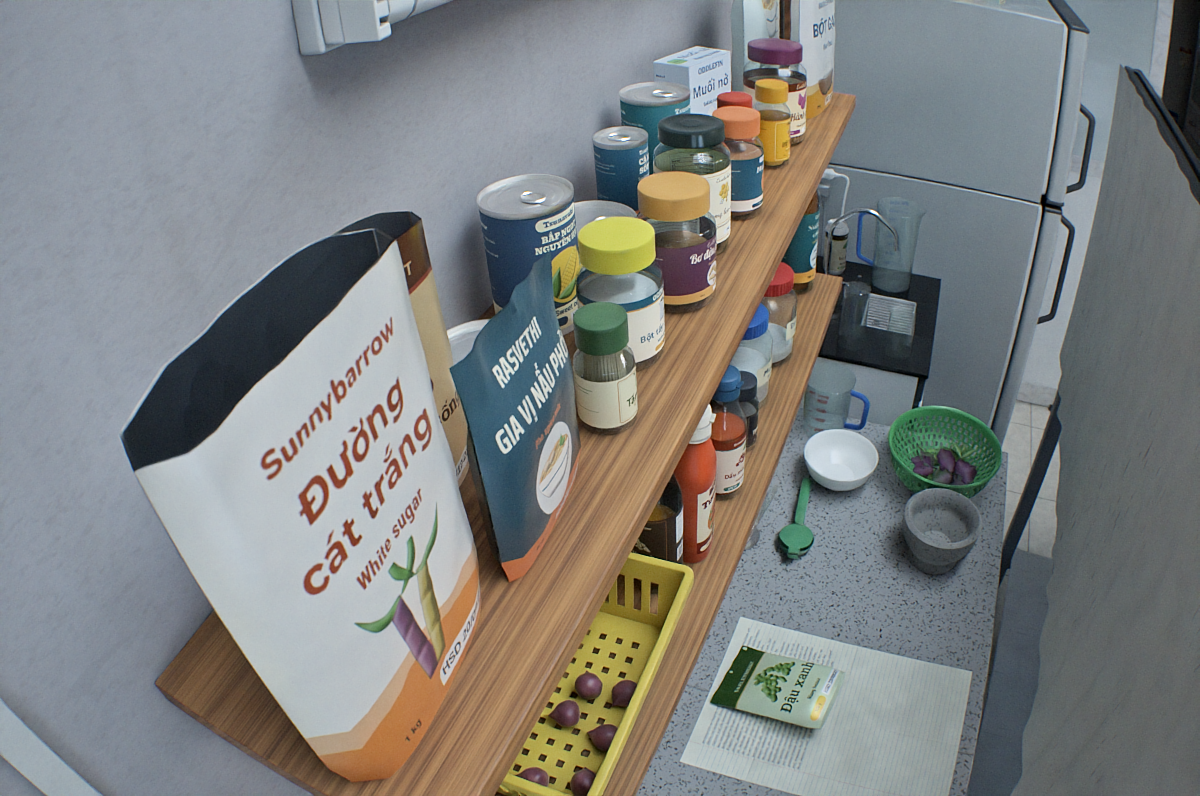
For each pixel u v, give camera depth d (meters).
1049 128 1.633
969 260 1.941
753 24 0.932
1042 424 2.848
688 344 0.610
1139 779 0.504
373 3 0.370
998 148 1.727
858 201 1.985
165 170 0.343
